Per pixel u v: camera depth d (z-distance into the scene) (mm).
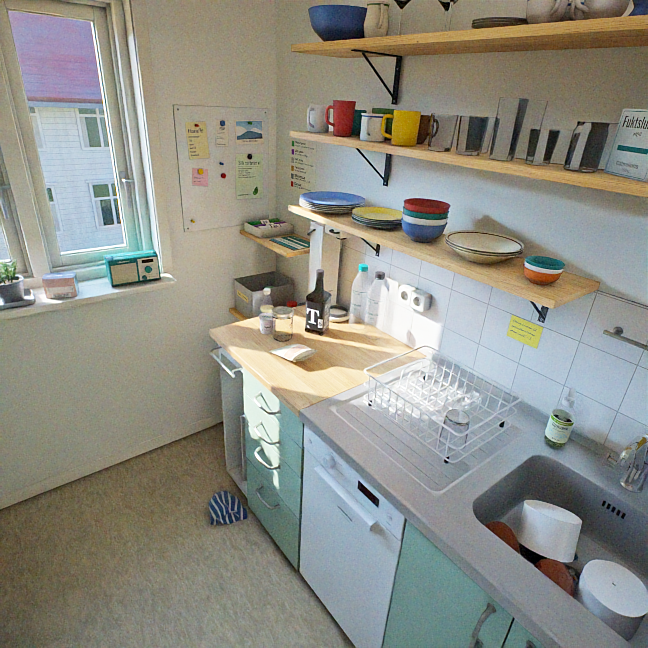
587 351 1262
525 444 1321
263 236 2156
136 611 1707
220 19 1862
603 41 973
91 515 2076
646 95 1029
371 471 1186
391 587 1269
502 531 1137
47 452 2121
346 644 1642
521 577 944
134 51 1723
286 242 2108
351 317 2030
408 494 1128
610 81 1077
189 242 2153
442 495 1131
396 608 1267
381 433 1341
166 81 1828
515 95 1260
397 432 1349
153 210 1993
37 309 1740
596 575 1032
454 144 1449
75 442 2188
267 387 1546
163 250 2077
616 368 1212
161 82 1818
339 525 1421
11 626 1636
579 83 1129
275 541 1880
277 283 2487
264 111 2120
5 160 1667
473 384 1460
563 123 1180
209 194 2110
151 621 1677
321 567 1598
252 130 2119
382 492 1156
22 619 1660
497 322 1468
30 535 1968
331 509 1437
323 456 1388
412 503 1104
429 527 1042
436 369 1571
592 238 1192
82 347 2032
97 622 1664
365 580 1374
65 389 2058
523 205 1318
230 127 2049
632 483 1170
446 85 1421
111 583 1797
